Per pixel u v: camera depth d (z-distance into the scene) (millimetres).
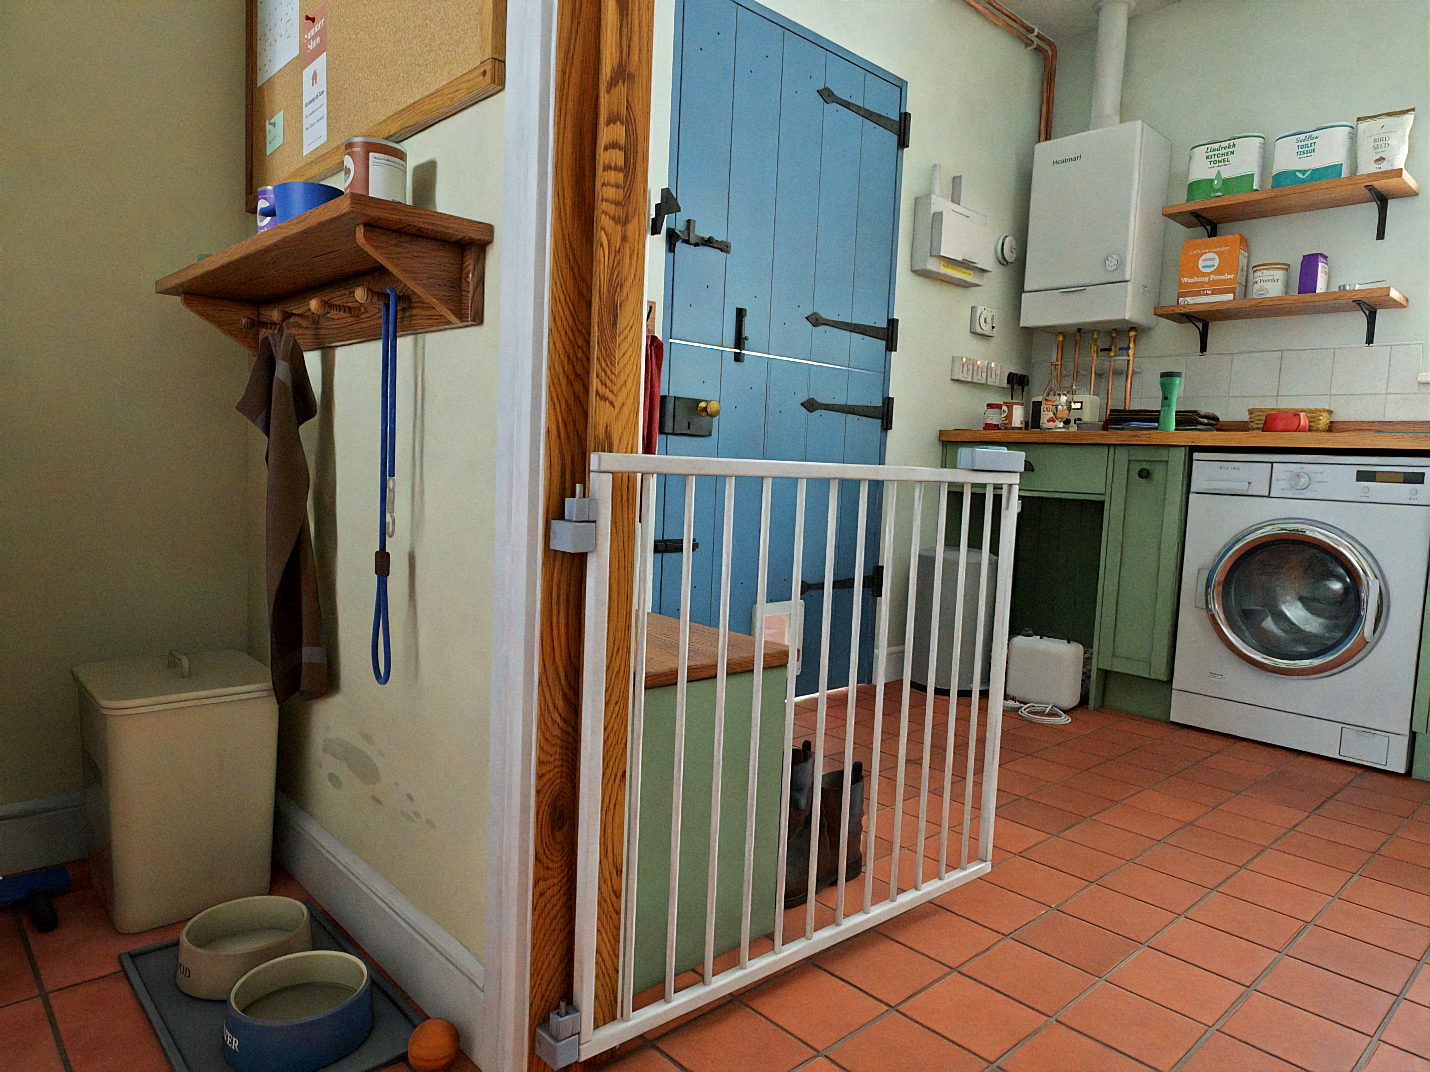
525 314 1020
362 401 1389
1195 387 3335
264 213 1292
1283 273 3032
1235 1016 1327
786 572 2896
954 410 3451
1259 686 2690
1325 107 3026
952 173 3304
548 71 995
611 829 1138
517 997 1080
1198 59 3305
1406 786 2391
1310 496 2580
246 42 1674
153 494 1695
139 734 1381
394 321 1198
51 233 1557
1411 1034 1302
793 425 2855
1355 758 2531
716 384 2620
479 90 1076
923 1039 1241
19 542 1566
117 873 1398
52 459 1586
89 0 1563
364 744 1417
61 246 1568
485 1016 1123
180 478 1722
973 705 1582
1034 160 3464
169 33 1645
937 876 1740
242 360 1776
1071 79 3647
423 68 1182
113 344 1631
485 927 1117
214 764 1459
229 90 1718
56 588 1607
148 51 1627
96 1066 1116
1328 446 2500
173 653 1541
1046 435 3088
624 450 1098
